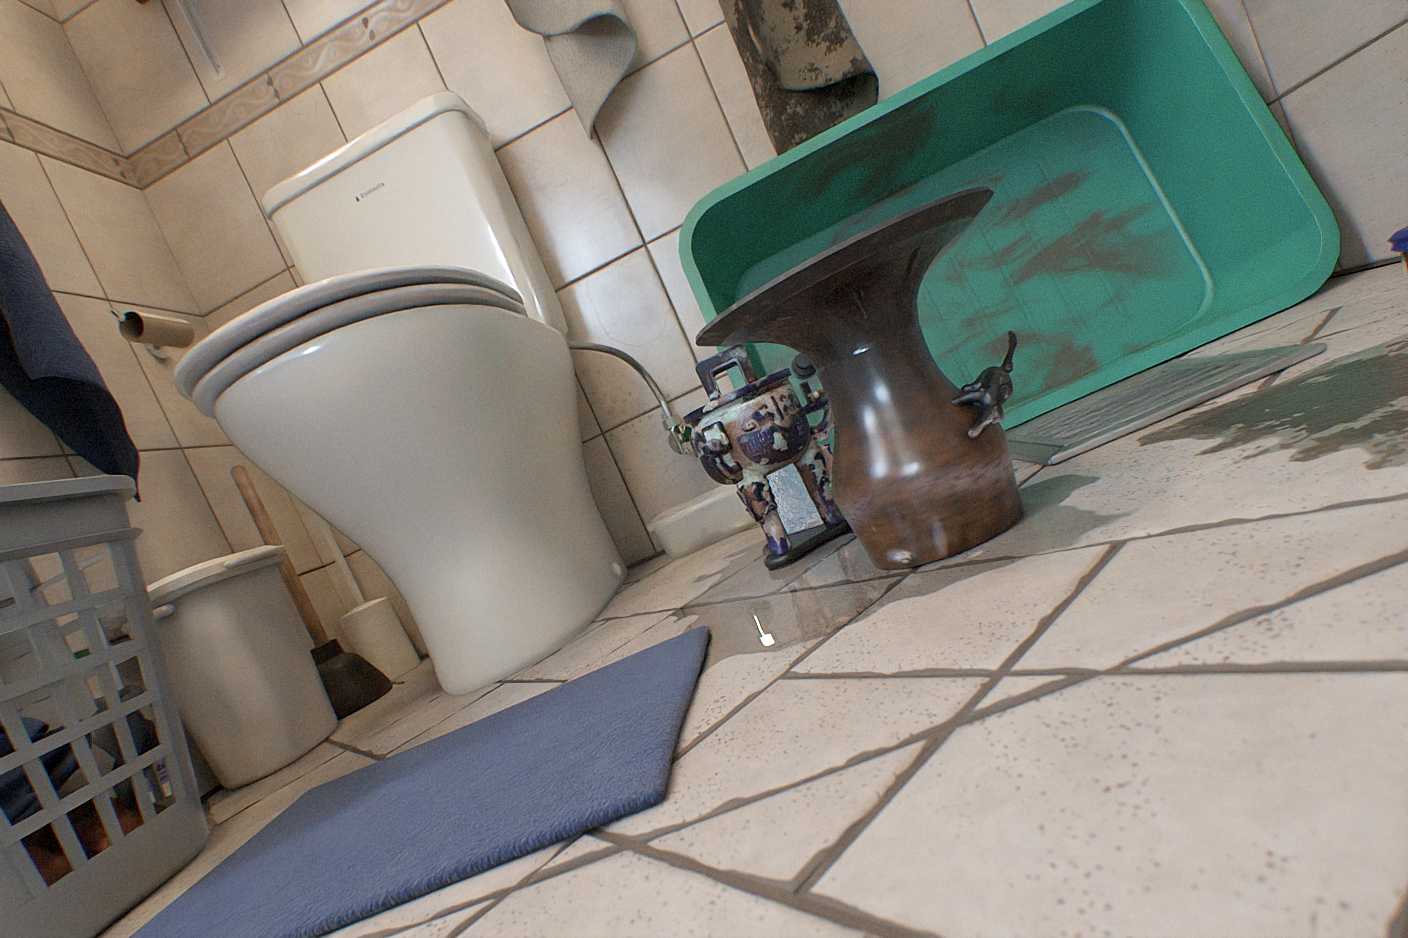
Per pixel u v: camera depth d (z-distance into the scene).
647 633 0.770
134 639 0.694
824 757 0.345
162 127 1.370
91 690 0.769
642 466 1.339
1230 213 1.024
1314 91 0.904
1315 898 0.174
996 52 1.020
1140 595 0.359
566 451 1.126
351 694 1.163
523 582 0.898
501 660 0.877
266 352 0.731
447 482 0.836
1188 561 0.372
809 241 1.242
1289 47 0.912
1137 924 0.188
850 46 1.126
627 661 0.651
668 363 1.309
